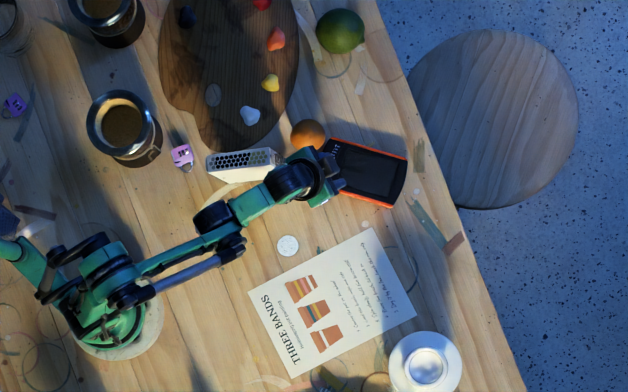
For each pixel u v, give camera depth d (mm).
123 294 1308
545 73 1948
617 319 2381
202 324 1736
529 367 2407
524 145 1958
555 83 1946
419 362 1604
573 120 1944
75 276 1762
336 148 1686
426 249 1687
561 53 2384
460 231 1680
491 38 1958
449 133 1975
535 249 2400
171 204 1738
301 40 1706
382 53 1690
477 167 1969
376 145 1694
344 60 1698
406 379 1605
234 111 1718
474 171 1970
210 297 1733
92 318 1471
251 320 1725
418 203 1687
